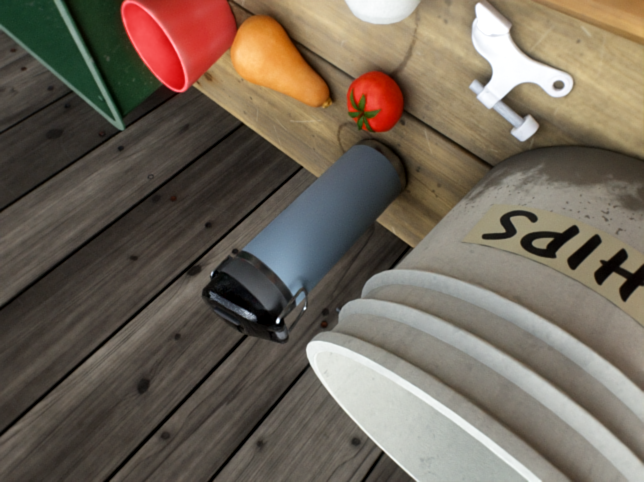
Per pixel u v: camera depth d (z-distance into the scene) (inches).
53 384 20.94
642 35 8.48
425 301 9.81
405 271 10.85
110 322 22.55
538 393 7.77
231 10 19.39
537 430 7.49
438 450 15.60
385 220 22.80
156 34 20.32
